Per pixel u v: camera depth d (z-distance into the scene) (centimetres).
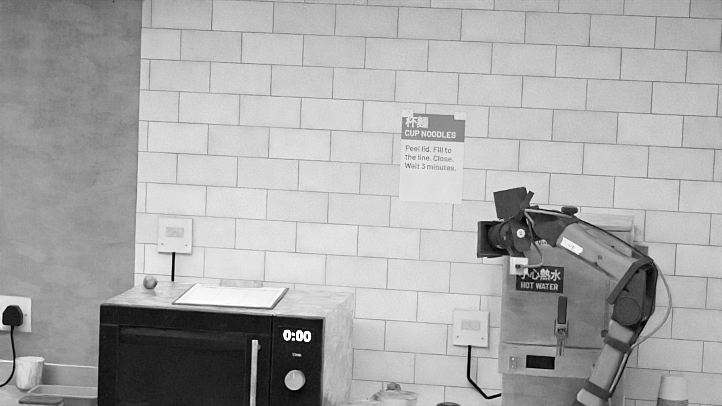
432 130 455.8
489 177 454.8
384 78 456.7
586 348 428.3
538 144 452.2
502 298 430.5
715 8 442.8
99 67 468.0
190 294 436.9
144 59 465.7
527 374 430.3
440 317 459.8
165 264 469.6
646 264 400.9
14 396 465.3
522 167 453.3
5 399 461.5
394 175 458.4
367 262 461.4
